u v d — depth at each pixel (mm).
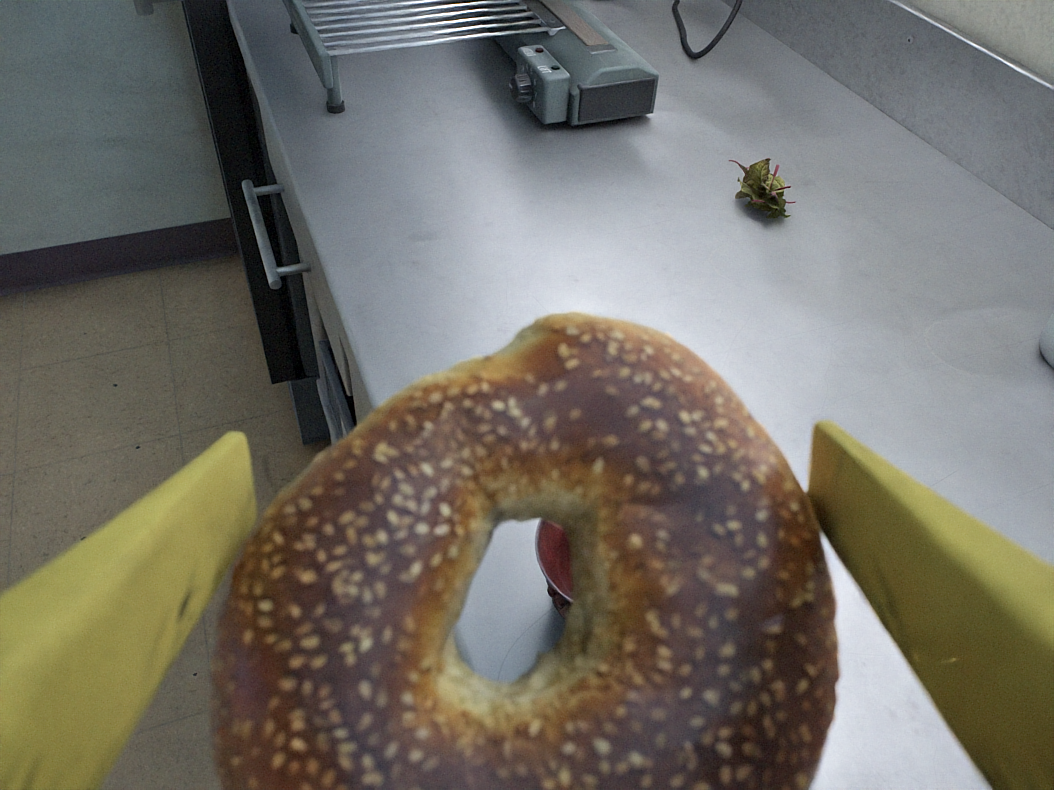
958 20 799
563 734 120
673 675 123
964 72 788
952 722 98
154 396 1805
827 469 137
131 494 1615
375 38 825
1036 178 743
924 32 821
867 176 791
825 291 659
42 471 1647
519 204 734
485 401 136
